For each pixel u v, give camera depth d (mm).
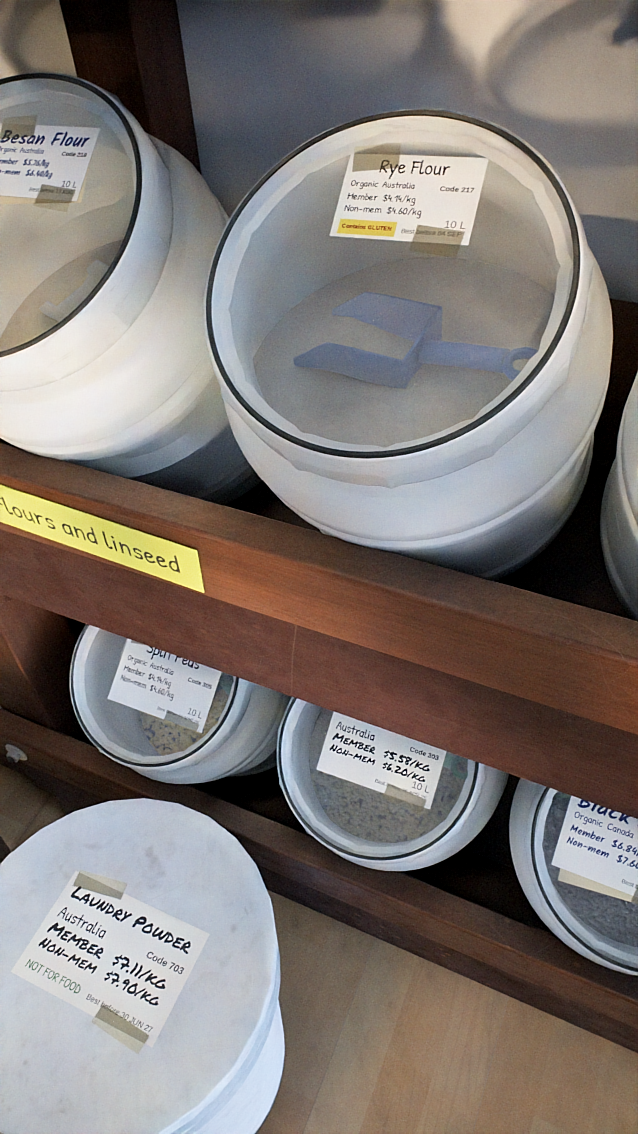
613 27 743
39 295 707
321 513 488
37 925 750
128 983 711
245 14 869
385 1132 1012
